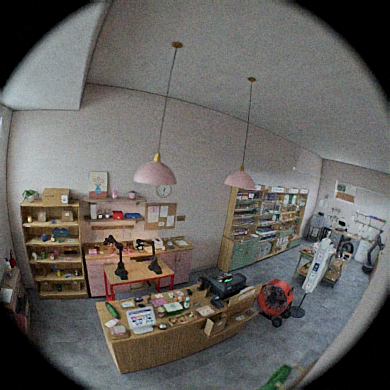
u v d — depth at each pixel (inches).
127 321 64.89
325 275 161.07
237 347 90.84
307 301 134.18
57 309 89.81
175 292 90.79
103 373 57.65
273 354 82.13
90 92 97.57
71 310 94.68
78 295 107.06
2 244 66.97
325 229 287.58
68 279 101.87
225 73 76.32
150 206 138.97
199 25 41.44
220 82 88.66
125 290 124.81
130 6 30.76
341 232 243.01
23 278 91.91
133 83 100.54
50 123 88.72
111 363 66.19
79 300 106.95
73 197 108.12
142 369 67.69
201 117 144.73
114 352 54.93
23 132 79.07
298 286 159.23
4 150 69.94
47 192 87.23
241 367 74.55
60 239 101.16
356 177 237.08
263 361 77.51
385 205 188.28
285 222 247.04
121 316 66.83
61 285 109.07
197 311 77.88
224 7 30.90
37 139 86.23
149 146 128.82
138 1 28.90
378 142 90.01
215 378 67.15
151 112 123.30
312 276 113.26
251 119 158.16
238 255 181.07
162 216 146.00
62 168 100.28
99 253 114.19
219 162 163.94
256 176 193.84
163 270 118.12
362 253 202.44
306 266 178.76
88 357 64.45
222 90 100.44
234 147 169.31
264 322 113.39
